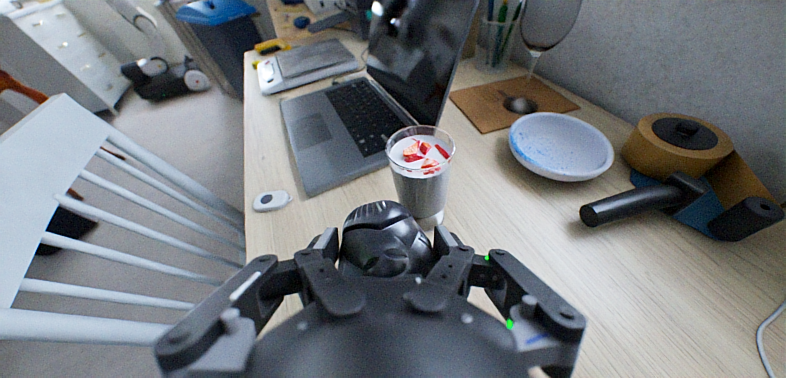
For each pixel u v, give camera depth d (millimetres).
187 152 1706
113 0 1799
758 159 301
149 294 1032
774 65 262
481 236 294
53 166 306
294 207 343
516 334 78
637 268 254
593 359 207
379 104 473
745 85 287
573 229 290
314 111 478
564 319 75
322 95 519
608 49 412
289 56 643
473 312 80
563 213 306
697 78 325
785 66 255
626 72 401
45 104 326
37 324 217
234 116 1982
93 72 2045
